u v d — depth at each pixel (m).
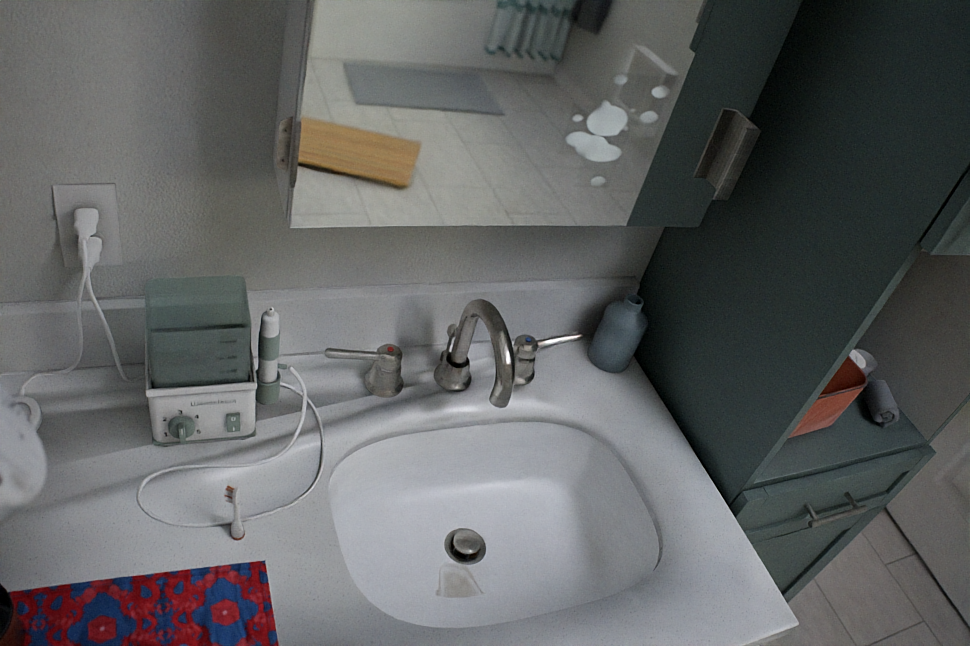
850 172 0.766
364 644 0.716
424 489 1.071
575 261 1.085
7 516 0.366
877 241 0.740
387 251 0.957
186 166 0.776
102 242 0.794
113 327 0.863
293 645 0.697
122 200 0.775
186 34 0.677
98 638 0.648
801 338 0.852
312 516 0.816
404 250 0.965
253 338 0.954
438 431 1.008
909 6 0.672
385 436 0.960
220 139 0.768
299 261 0.920
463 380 1.018
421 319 1.033
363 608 0.746
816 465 1.019
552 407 1.038
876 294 0.746
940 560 2.062
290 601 0.732
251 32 0.699
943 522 2.056
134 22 0.650
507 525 1.073
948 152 0.651
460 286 1.031
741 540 0.928
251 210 0.844
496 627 0.765
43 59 0.641
